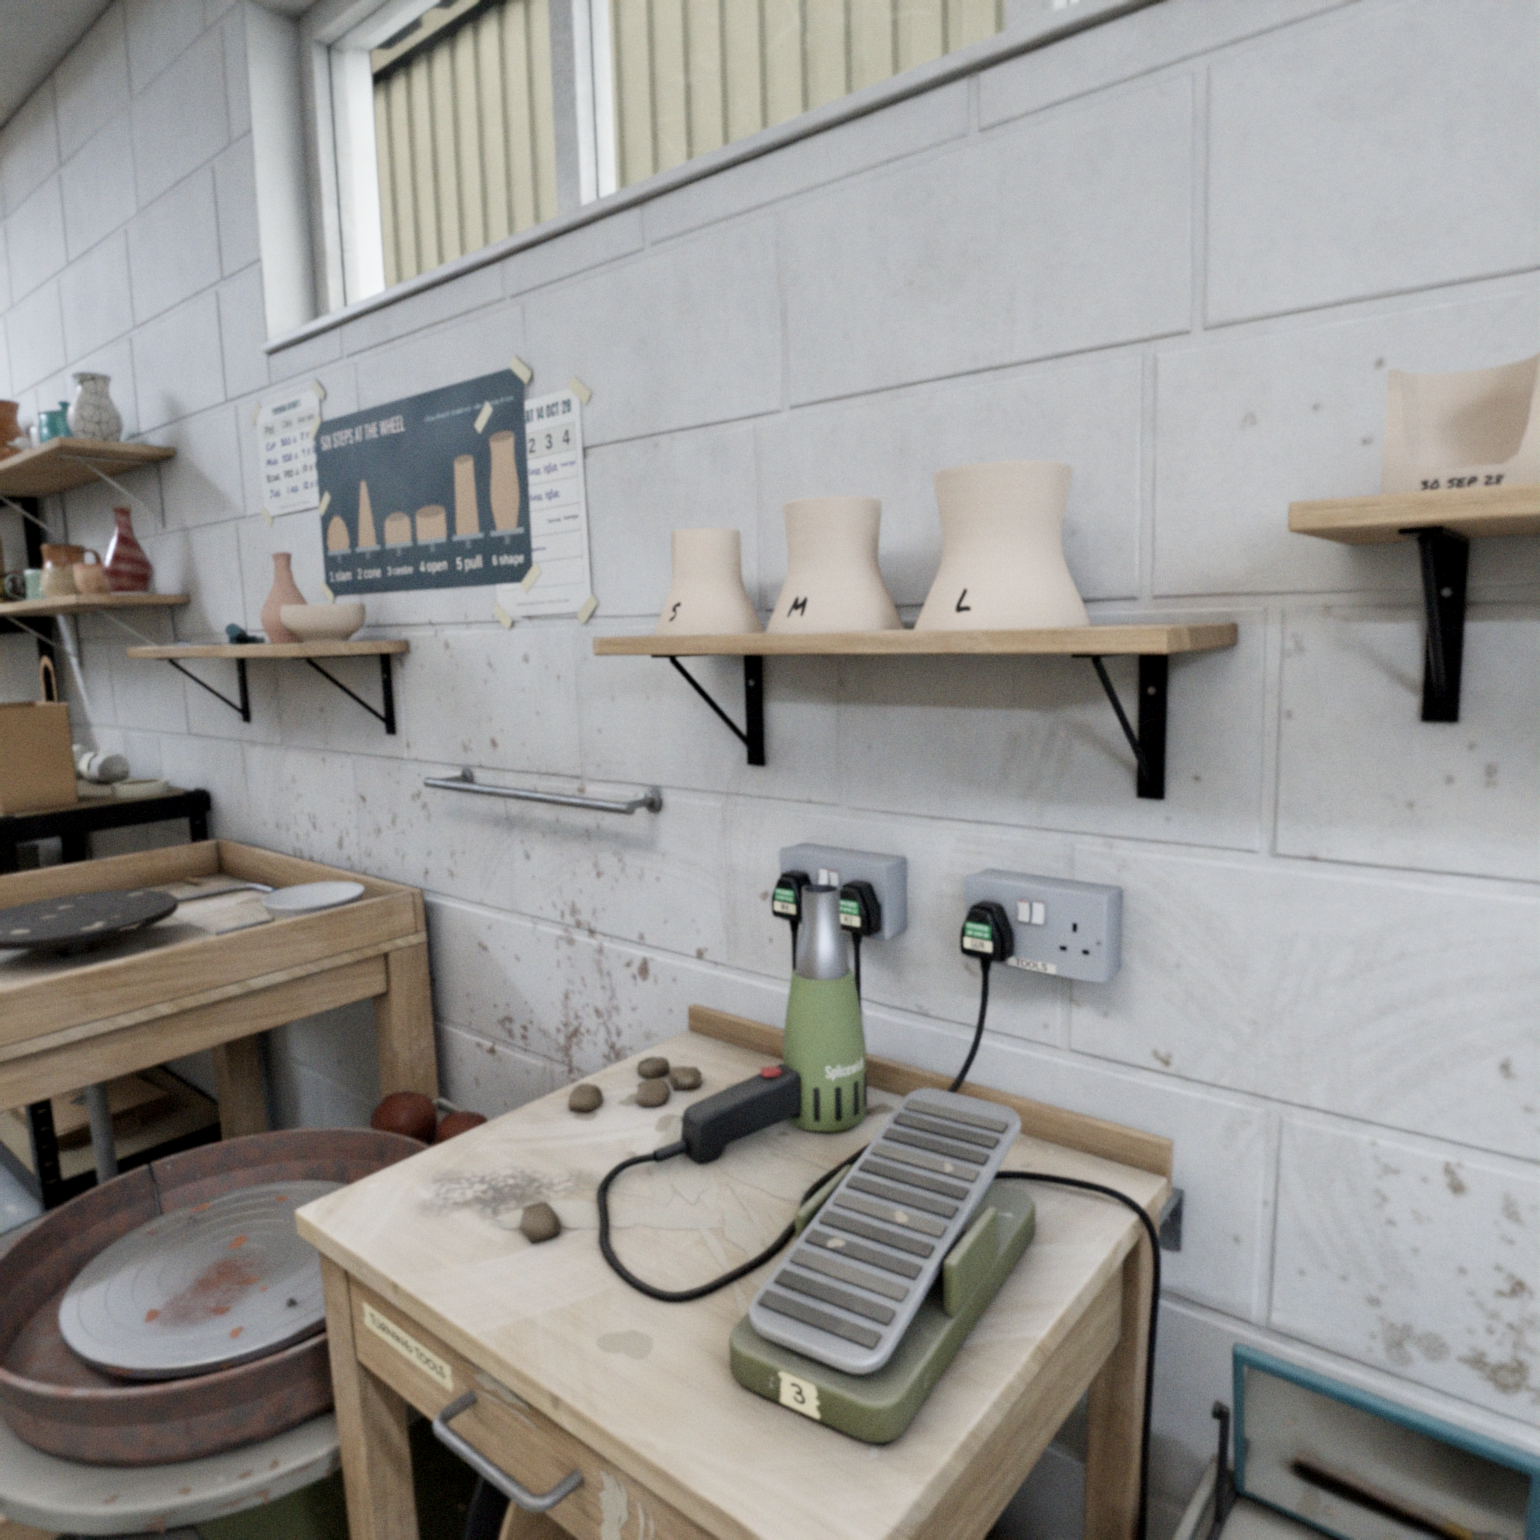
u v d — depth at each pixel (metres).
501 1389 0.731
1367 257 0.790
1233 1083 0.935
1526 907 0.777
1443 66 0.743
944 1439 0.614
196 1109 2.393
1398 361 0.786
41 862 3.157
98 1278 1.135
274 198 1.869
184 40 1.945
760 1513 0.565
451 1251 0.817
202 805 2.253
